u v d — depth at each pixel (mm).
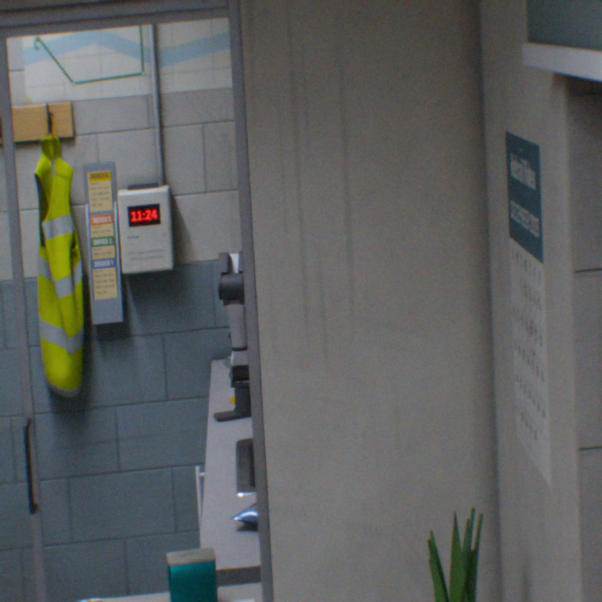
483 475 2959
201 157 5733
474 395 2941
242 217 2909
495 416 2936
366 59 2860
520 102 2486
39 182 5625
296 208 2886
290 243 2893
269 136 2869
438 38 2861
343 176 2883
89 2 2830
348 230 2895
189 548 5900
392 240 2900
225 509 4069
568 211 2169
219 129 5724
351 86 2865
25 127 5674
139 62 5683
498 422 2904
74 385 5686
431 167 2888
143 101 5701
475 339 2929
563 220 2203
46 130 5626
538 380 2468
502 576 2964
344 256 2900
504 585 2946
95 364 5804
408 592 2979
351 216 2892
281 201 2883
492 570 2982
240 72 2878
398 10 2852
